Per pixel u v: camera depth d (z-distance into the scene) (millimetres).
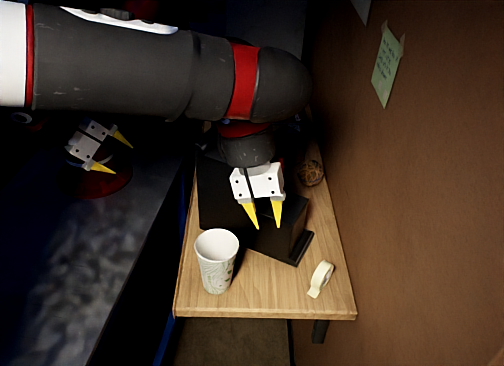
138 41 383
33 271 989
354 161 862
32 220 1115
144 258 2032
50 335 868
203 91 421
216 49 425
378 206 710
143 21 402
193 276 846
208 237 800
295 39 1421
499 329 377
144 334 1731
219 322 1787
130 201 1188
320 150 1216
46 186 1220
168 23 4474
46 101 365
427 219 529
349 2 947
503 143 381
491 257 394
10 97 354
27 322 888
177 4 4967
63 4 660
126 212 1153
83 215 1138
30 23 342
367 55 801
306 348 1347
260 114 477
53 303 927
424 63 552
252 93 455
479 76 423
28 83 349
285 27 1398
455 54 472
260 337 1743
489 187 401
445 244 482
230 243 802
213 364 1647
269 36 1418
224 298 809
